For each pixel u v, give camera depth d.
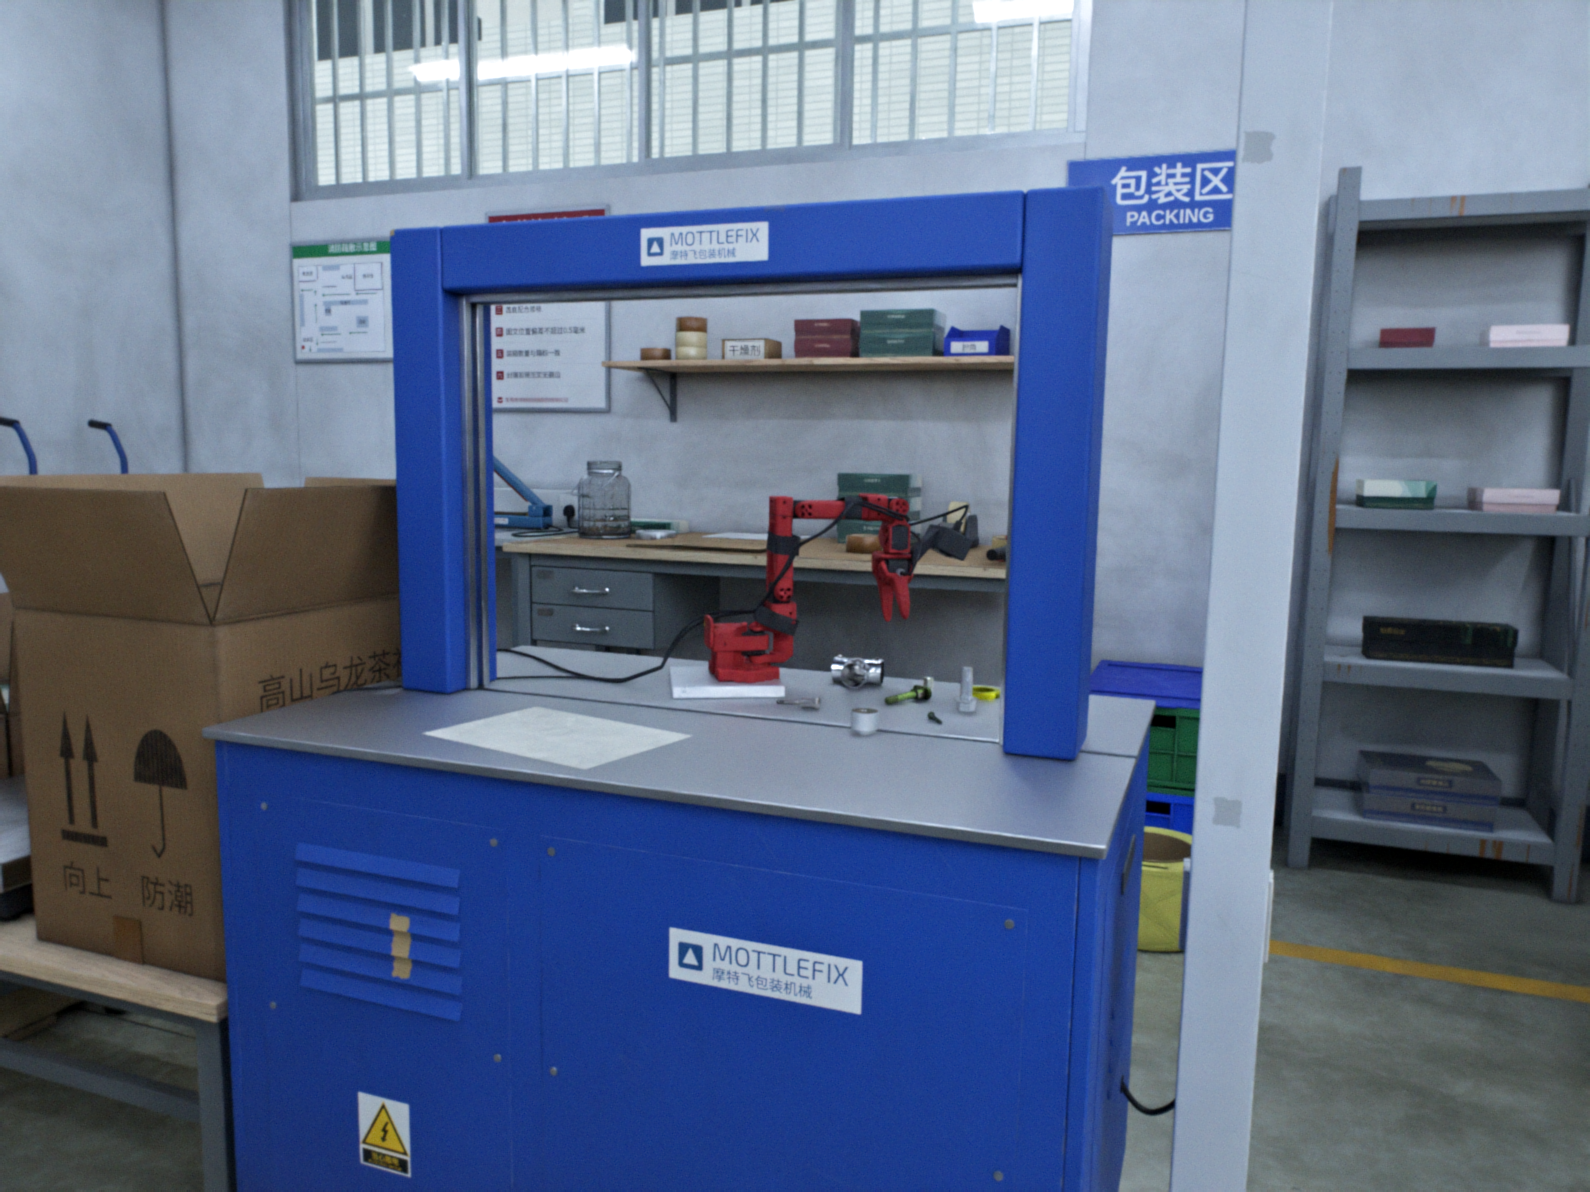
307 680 1.539
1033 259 1.200
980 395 3.608
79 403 4.341
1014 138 3.517
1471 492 3.022
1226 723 1.075
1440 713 3.255
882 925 1.068
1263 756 1.067
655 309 3.965
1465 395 3.144
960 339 3.361
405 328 1.484
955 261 1.228
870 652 3.834
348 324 4.418
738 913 1.120
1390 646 3.046
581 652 1.867
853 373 3.744
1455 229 3.069
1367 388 3.226
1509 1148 1.837
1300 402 1.022
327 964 1.308
